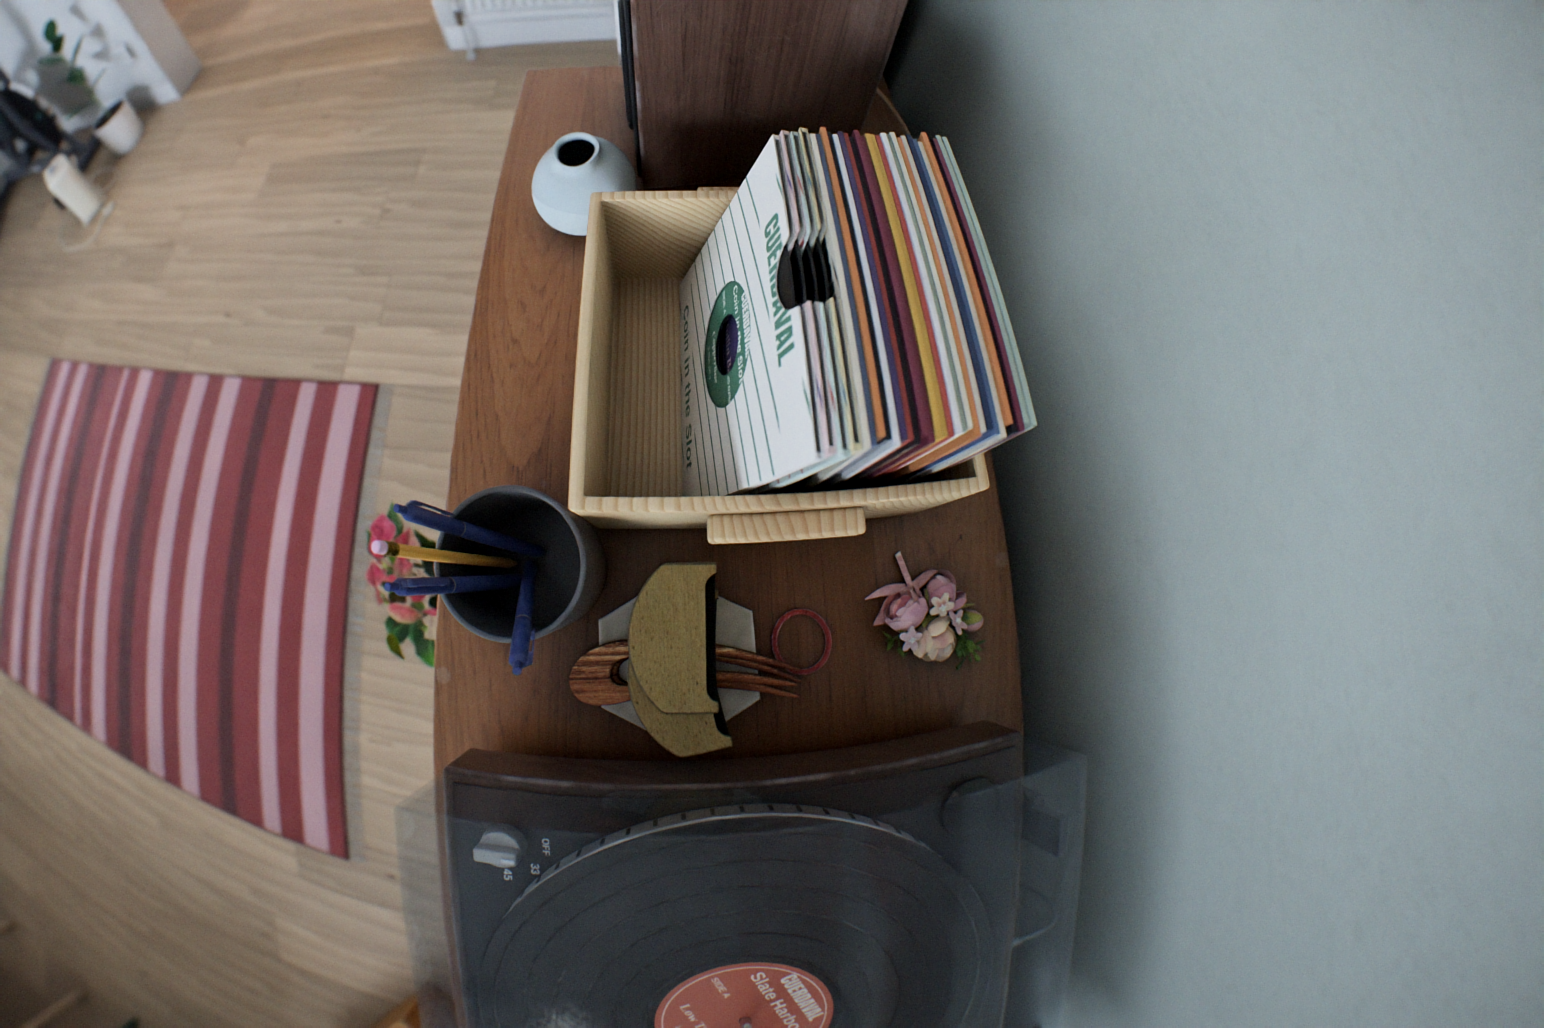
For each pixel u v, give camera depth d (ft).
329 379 3.809
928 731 0.983
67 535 2.855
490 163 4.863
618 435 1.311
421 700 2.765
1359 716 0.261
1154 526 0.849
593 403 1.069
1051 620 1.137
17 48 3.882
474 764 0.803
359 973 1.560
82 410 3.456
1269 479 0.580
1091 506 1.063
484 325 1.474
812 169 0.959
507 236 1.618
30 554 2.659
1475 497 0.196
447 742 0.958
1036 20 1.226
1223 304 0.721
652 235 1.342
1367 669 0.281
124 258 4.340
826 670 1.068
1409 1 0.255
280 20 6.379
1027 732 1.108
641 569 1.182
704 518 1.016
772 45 1.253
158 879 1.527
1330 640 0.366
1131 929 0.441
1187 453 0.789
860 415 0.731
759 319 0.963
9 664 2.036
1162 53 0.812
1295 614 0.453
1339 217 0.458
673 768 0.863
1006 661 1.051
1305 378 0.529
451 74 5.519
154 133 5.319
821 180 0.932
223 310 4.070
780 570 1.184
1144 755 0.677
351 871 2.045
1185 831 0.473
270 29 6.278
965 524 1.226
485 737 0.973
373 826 2.266
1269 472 0.582
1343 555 0.392
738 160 1.619
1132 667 0.810
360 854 2.133
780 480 0.896
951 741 0.836
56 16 3.811
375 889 2.002
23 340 3.767
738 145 1.561
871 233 0.882
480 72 5.522
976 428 0.722
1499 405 0.182
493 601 1.080
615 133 1.829
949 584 1.089
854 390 0.754
